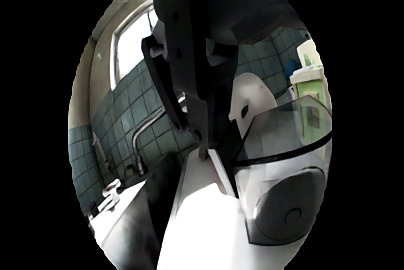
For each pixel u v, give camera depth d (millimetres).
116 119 463
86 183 249
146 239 121
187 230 103
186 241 88
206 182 189
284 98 376
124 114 464
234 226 82
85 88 334
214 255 61
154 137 485
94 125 449
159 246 141
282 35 324
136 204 145
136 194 156
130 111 465
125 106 460
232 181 51
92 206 77
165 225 203
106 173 488
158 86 52
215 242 75
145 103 470
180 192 196
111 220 73
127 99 458
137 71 447
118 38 472
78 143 230
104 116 453
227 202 119
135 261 61
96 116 445
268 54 467
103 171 485
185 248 78
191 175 249
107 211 101
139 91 459
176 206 156
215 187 161
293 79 82
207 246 74
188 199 165
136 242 94
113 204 130
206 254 65
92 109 436
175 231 107
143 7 422
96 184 384
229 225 86
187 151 497
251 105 241
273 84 486
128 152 484
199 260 61
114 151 478
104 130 461
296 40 216
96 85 421
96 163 457
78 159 200
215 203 128
